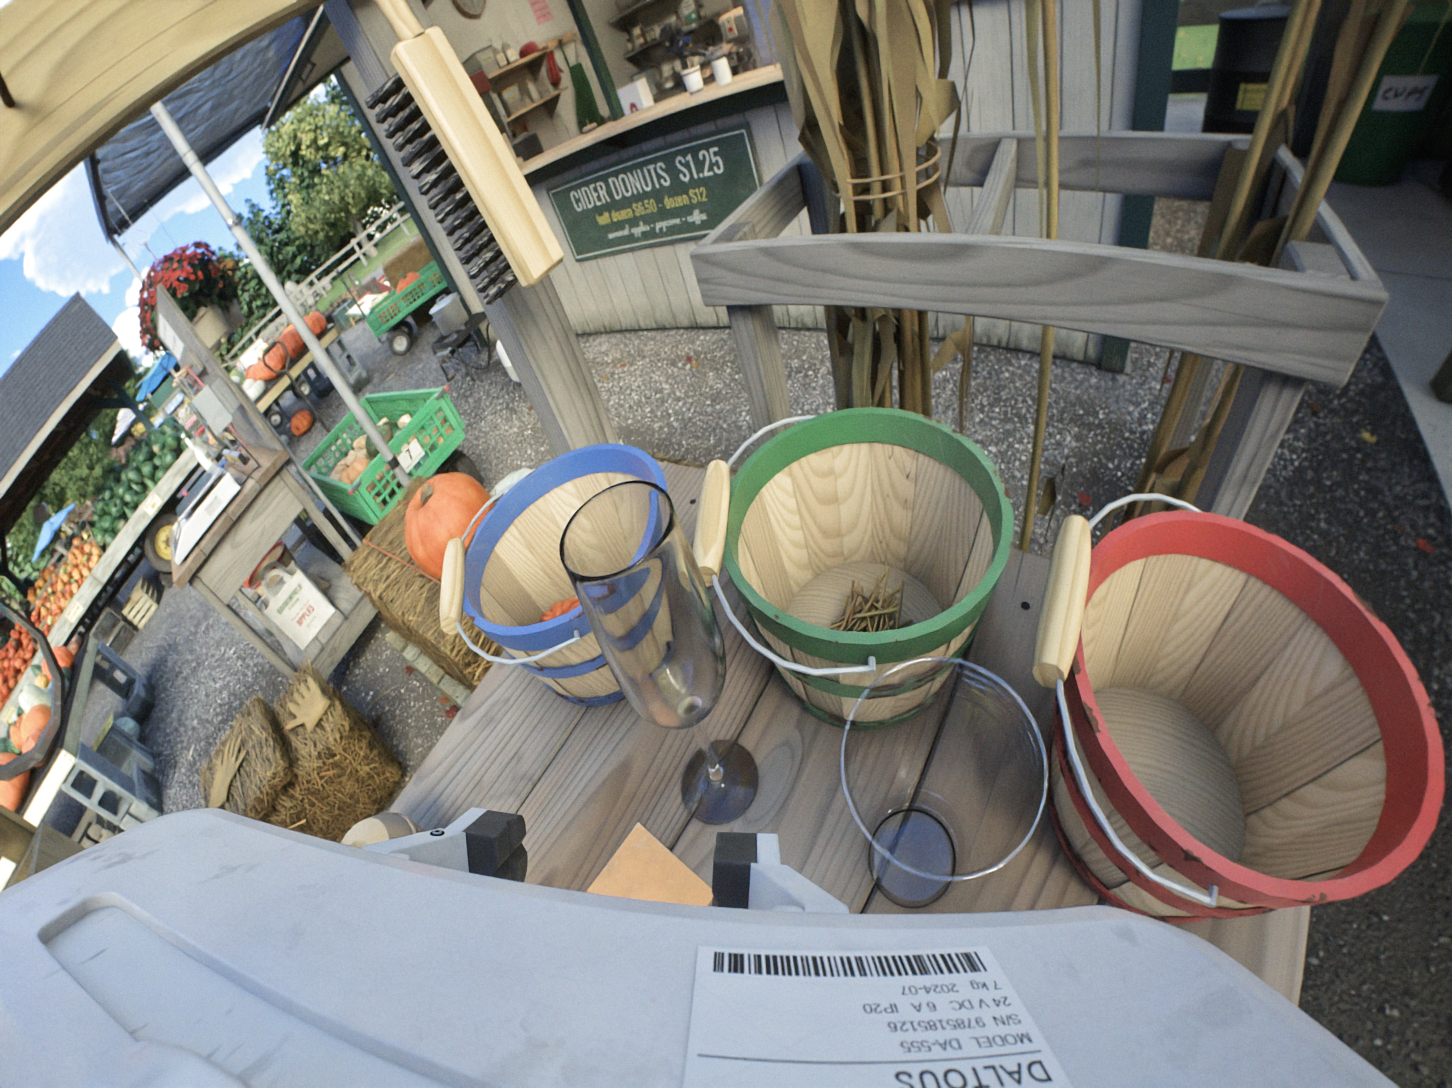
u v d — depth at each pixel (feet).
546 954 0.207
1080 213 3.409
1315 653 0.427
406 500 6.145
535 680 1.645
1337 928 1.362
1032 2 0.844
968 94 3.440
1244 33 3.271
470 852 0.403
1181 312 0.796
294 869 0.273
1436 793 0.222
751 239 1.853
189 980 0.185
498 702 1.667
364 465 8.109
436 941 0.216
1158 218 4.892
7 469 11.249
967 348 1.880
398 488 7.395
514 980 0.192
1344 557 2.032
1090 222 3.386
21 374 12.630
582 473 1.521
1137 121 2.457
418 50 0.767
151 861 0.265
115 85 0.580
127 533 15.217
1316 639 0.423
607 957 0.204
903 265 1.349
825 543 1.298
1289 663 0.476
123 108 0.607
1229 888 0.364
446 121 0.850
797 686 1.093
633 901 0.248
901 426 1.014
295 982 0.184
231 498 5.587
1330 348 0.537
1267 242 0.739
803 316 6.963
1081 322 1.037
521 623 1.598
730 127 5.448
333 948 0.207
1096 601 0.697
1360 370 2.337
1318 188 0.507
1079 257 0.933
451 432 7.431
